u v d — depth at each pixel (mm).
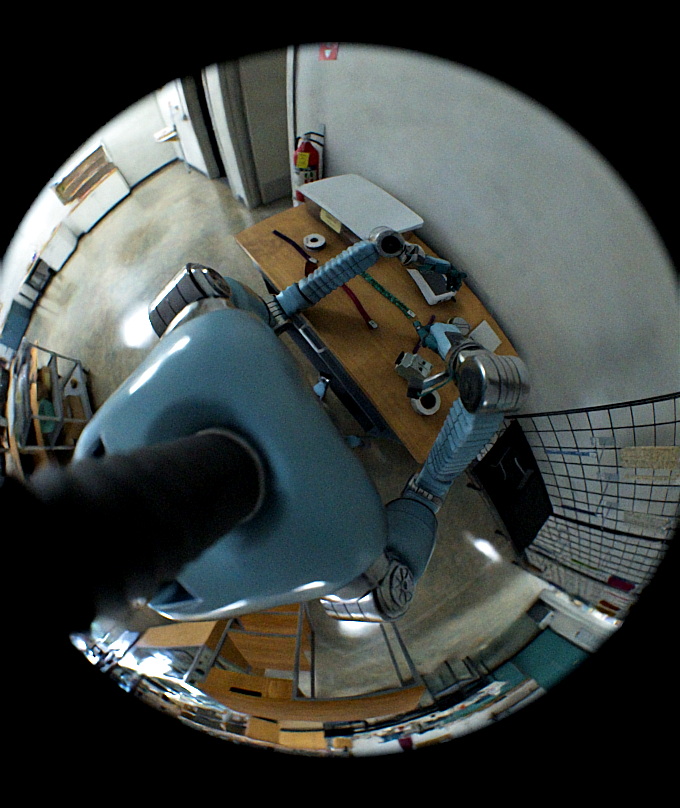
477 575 1295
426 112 174
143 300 1373
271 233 570
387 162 433
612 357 262
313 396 197
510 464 628
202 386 142
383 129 308
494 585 1285
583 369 379
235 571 124
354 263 417
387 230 356
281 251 562
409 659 510
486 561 1316
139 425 131
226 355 153
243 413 148
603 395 333
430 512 339
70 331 1260
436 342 321
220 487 97
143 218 1494
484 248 460
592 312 271
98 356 1280
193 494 74
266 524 141
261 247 561
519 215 289
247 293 305
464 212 416
